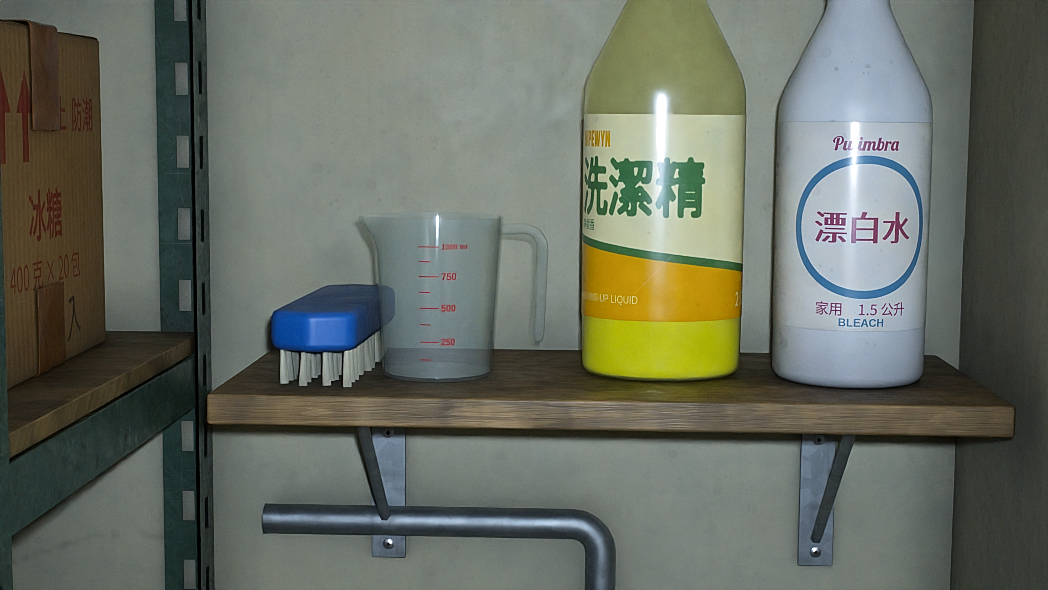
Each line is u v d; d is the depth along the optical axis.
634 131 0.922
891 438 1.075
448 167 1.067
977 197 1.023
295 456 1.095
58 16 1.068
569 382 0.937
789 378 0.940
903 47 0.918
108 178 1.079
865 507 1.081
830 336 0.916
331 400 0.885
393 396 0.885
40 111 0.878
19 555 1.112
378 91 1.064
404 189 1.070
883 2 0.921
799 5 1.045
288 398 0.886
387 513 1.062
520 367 0.994
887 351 0.915
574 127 1.061
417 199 1.071
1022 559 0.908
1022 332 0.914
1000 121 0.969
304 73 1.065
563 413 0.880
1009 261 0.944
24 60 0.854
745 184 1.060
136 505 1.104
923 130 0.913
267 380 0.936
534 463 1.088
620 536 1.091
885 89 0.899
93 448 0.835
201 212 1.060
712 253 0.934
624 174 0.927
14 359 0.842
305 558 1.103
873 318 0.910
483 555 1.097
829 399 0.886
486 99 1.061
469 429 1.087
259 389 0.904
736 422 0.876
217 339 1.088
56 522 1.108
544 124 1.061
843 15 0.919
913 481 1.078
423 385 0.922
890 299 0.911
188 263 1.076
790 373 0.936
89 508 1.106
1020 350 0.918
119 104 1.072
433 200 1.070
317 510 1.074
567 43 1.055
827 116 0.904
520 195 1.067
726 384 0.935
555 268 1.072
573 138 1.062
